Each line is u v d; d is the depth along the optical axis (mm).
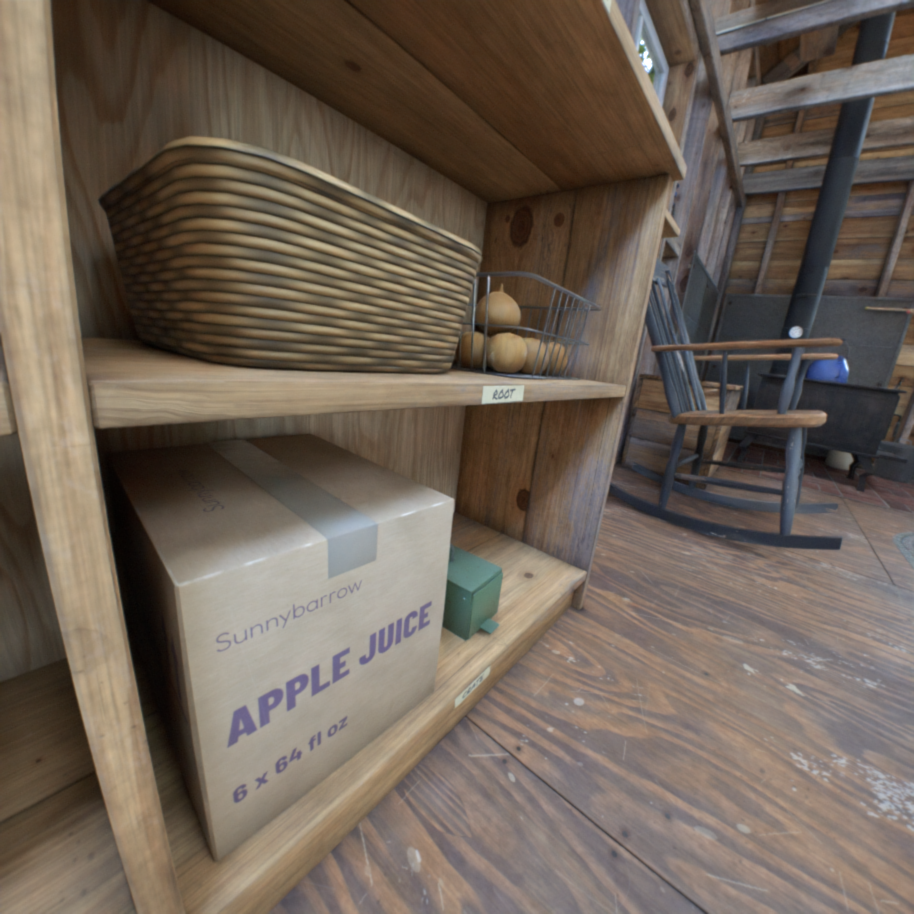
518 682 630
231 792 290
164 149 215
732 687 665
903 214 2574
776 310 3092
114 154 387
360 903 352
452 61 427
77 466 155
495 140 584
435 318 367
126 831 204
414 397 298
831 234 2199
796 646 789
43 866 276
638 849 418
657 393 1904
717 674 692
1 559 394
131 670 190
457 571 597
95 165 378
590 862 403
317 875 368
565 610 819
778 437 2387
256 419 573
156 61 391
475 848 405
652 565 1067
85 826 305
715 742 558
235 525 306
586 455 775
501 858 399
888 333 2695
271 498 362
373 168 616
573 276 741
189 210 226
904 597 1035
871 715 629
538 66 419
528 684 629
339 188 250
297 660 308
